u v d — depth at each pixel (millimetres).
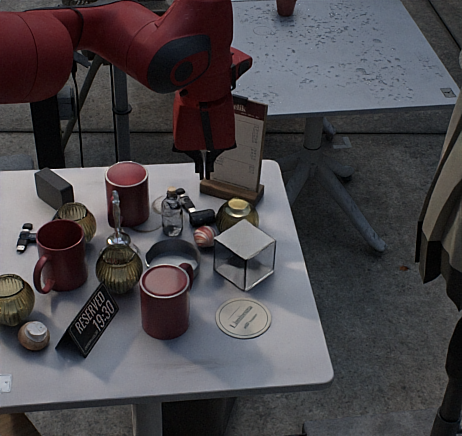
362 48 2914
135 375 1368
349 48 2911
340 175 3478
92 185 1741
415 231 3329
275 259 1588
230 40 1280
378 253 3203
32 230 1629
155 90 1230
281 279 1547
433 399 2705
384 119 3930
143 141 3737
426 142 3798
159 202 1705
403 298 3046
